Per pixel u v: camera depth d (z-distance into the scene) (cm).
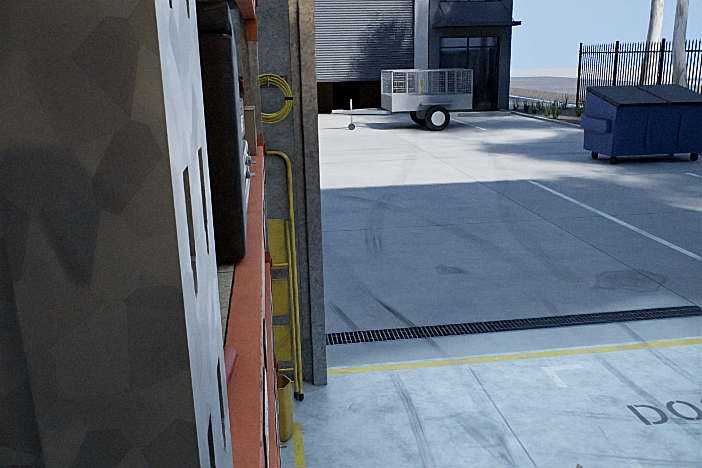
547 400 349.8
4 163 13.9
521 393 357.8
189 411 16.1
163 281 15.1
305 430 326.9
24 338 15.0
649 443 308.7
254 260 120.0
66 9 13.3
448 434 320.6
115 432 15.9
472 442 313.4
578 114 1889.3
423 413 340.1
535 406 344.2
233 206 114.2
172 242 14.9
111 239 14.7
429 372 384.2
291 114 335.7
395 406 347.6
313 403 352.5
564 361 393.8
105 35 13.5
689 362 388.3
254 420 66.7
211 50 106.6
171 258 15.0
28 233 14.4
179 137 16.1
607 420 329.2
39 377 15.3
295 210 349.5
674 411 335.6
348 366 394.0
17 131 13.8
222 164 111.9
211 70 107.5
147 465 16.3
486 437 317.3
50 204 14.3
